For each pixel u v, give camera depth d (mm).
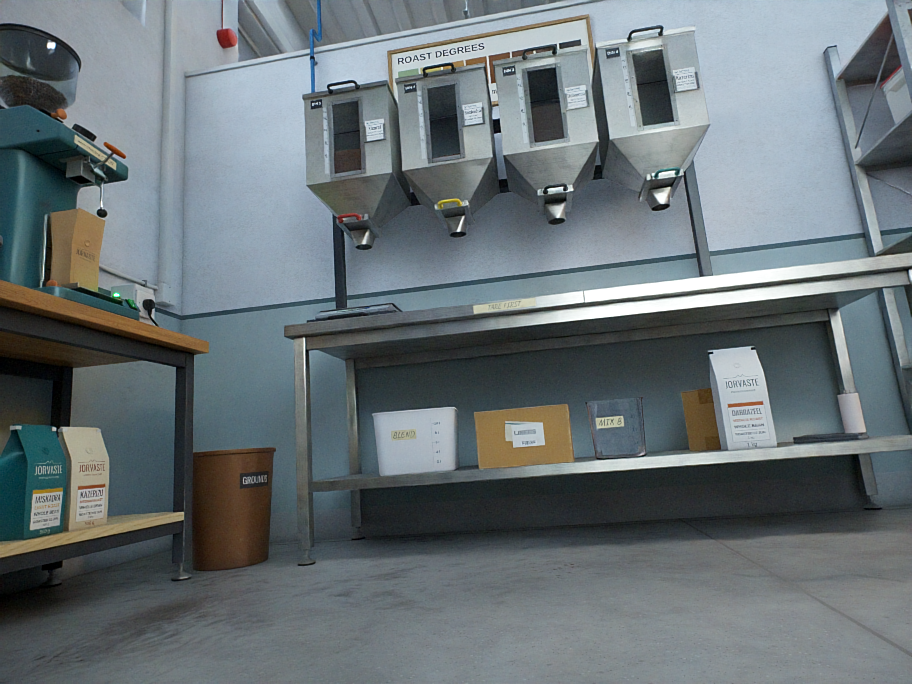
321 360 2510
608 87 2043
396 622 1098
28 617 1381
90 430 1509
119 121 2386
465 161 2081
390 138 2155
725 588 1154
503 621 1051
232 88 2844
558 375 2334
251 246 2667
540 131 2059
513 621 1046
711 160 2393
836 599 1026
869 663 746
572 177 2076
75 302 1361
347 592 1380
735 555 1450
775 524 1863
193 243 2720
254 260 2651
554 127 2052
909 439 1586
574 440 2278
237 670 905
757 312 2123
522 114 2077
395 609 1192
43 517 1286
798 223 2290
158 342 1674
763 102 2402
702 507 2159
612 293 1758
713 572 1293
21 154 1515
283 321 2572
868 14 2398
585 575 1361
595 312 1794
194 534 1861
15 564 1193
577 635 943
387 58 2732
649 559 1483
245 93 2826
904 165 2244
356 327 1872
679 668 778
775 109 2388
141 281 2384
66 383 1898
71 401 1995
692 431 1895
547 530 2122
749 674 742
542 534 2037
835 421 2139
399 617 1131
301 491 1834
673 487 2188
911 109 2062
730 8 2501
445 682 793
